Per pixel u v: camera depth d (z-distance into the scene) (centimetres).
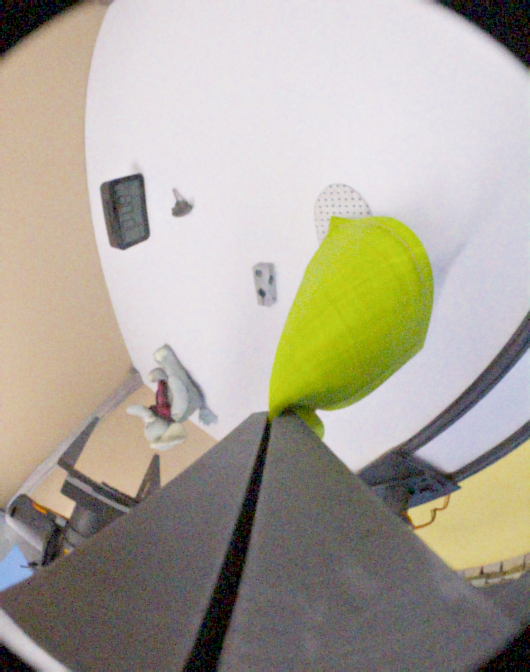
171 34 10.2
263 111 17.5
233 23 8.3
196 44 11.9
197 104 19.4
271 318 35.7
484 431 23.5
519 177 7.6
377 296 8.6
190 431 85.8
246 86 15.8
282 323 35.1
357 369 8.7
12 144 16.0
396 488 36.0
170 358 59.4
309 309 10.2
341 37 7.2
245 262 32.2
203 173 26.4
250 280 33.6
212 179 26.4
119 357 82.8
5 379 40.8
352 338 8.5
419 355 25.3
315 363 8.3
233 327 41.8
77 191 39.6
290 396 8.1
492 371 18.2
